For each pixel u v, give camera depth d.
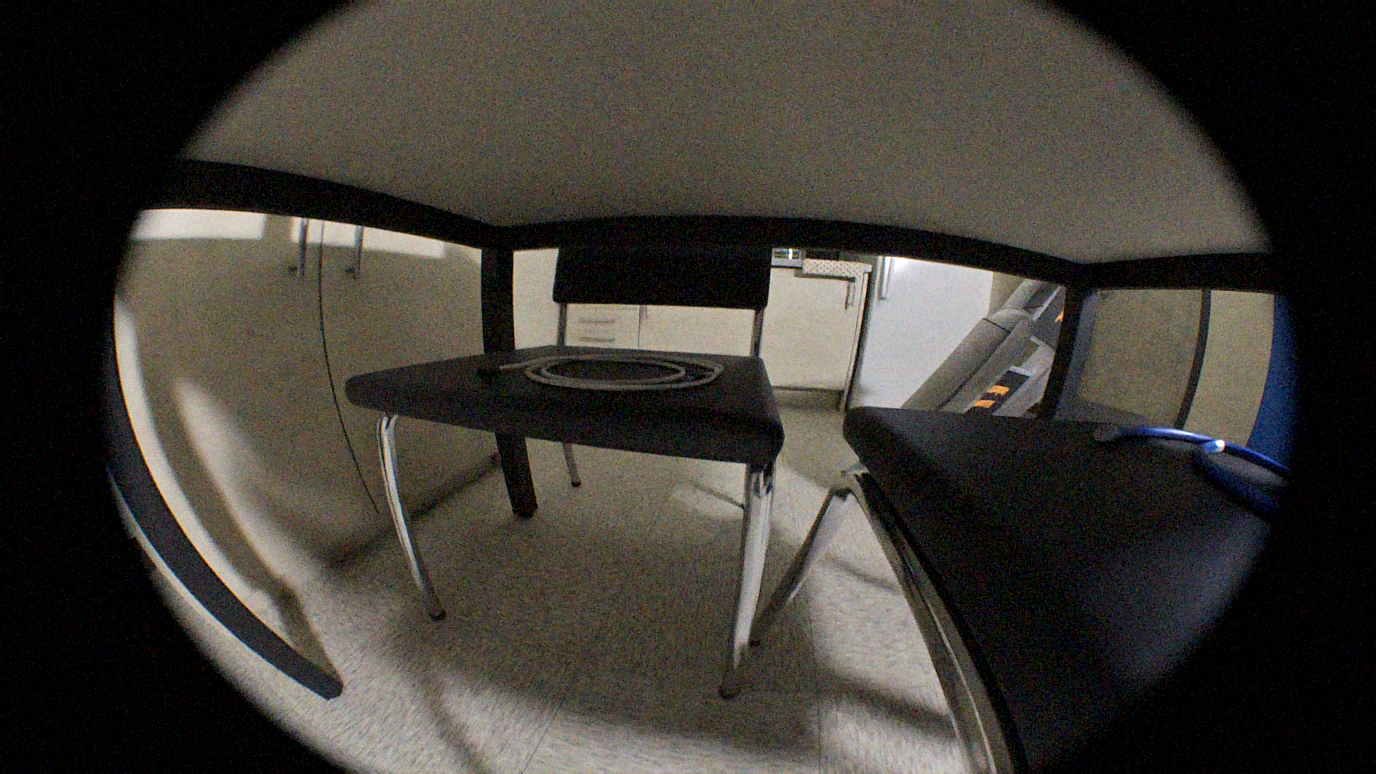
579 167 0.263
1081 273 0.335
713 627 0.396
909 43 0.076
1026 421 0.200
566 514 0.665
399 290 0.475
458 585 0.414
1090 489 0.093
